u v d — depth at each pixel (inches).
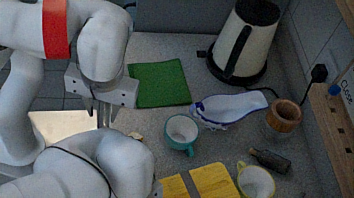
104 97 28.36
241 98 40.15
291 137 40.93
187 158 38.81
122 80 27.67
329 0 38.16
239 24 39.53
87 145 23.84
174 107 42.38
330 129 33.29
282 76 45.85
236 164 38.71
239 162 36.64
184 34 49.08
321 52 39.38
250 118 42.07
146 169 23.20
